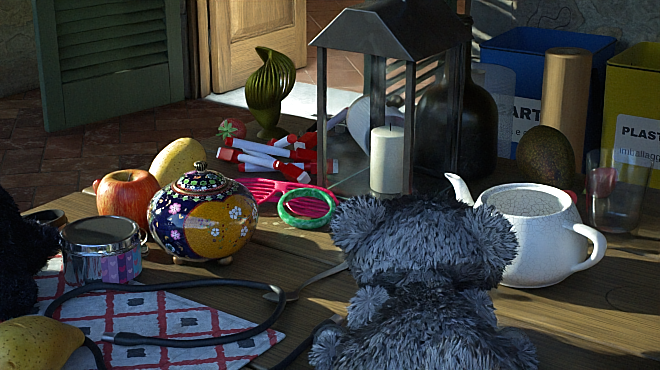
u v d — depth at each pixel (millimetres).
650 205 1247
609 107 2962
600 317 977
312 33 5714
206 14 4393
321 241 1145
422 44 1134
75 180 3501
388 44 1117
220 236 1036
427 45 1140
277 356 908
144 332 943
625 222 1197
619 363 897
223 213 1037
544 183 1267
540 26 3414
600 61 3119
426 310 780
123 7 4038
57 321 875
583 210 1232
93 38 3969
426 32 1155
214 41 4429
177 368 884
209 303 1004
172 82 4288
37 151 3788
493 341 790
